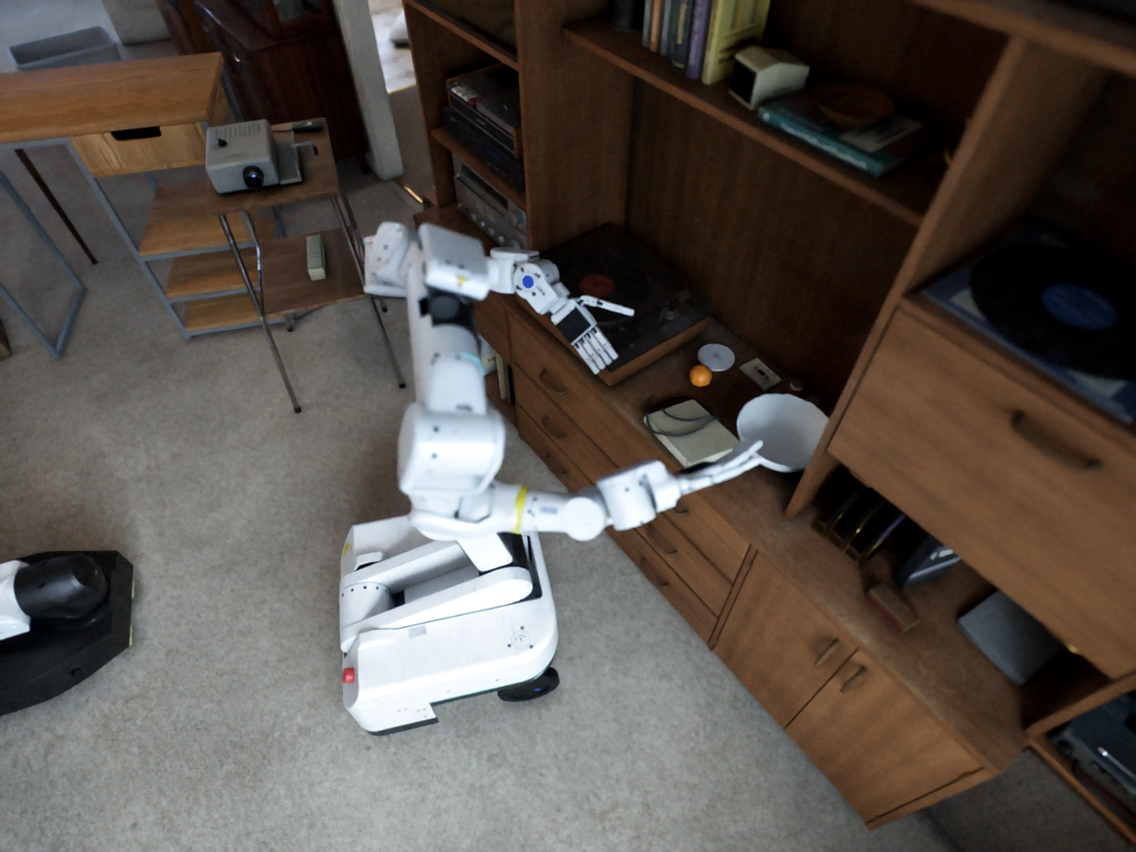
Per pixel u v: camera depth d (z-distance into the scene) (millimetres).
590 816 1802
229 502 2452
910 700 1307
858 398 1176
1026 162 971
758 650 1741
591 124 1760
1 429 2685
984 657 1322
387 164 3757
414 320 1092
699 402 1753
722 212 1722
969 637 1345
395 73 4700
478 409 1006
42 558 2125
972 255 1070
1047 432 923
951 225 949
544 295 1509
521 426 2445
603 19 1544
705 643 2098
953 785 1323
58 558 1931
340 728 1951
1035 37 718
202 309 3035
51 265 3359
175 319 2905
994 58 1067
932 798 1406
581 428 1998
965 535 1127
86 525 2397
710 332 1920
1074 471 885
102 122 2255
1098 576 963
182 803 1833
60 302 3177
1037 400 913
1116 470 871
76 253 3420
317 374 2857
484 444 986
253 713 1981
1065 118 953
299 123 2311
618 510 1154
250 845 1769
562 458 2253
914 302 1000
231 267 2920
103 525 2396
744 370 1811
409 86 4564
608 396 1770
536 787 1848
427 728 1949
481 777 1865
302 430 2663
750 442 1205
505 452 2582
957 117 1154
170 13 4169
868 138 1141
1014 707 1262
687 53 1337
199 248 2677
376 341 2982
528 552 2008
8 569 1916
